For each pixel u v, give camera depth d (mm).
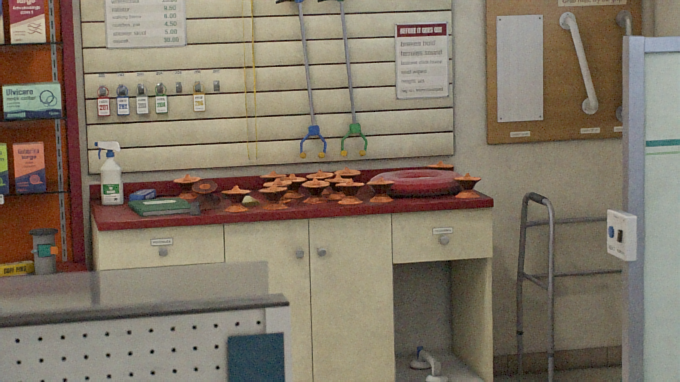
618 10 6395
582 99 6417
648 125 3670
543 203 6079
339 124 6207
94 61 5965
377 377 5846
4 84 5783
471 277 6115
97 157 6019
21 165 5723
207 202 5728
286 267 5709
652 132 3674
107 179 5867
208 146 6106
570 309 6558
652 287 3731
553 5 6332
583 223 6515
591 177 6494
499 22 6285
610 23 6396
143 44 5991
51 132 5968
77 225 6002
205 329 1767
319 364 5789
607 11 6385
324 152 6168
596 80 6418
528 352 6545
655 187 3696
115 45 5969
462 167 6366
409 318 6402
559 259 6515
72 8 5883
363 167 6276
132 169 6055
